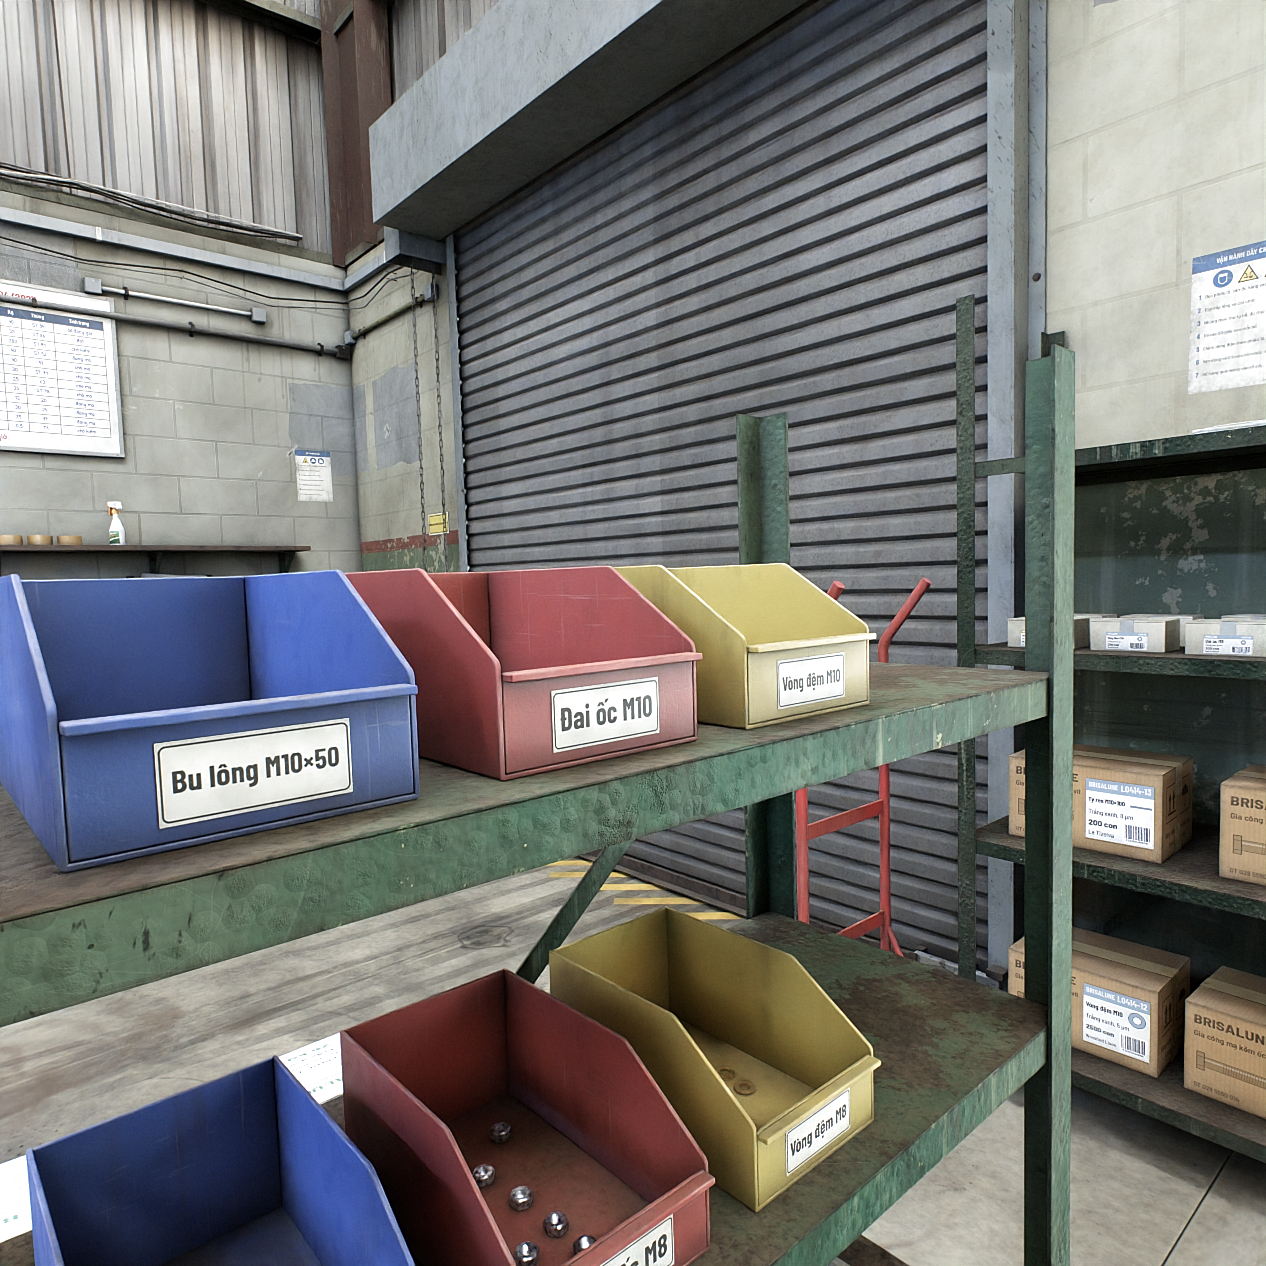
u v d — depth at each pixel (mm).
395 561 4900
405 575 446
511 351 3787
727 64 2776
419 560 4682
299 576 443
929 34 2250
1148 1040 1714
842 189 2477
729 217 2801
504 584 606
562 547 3610
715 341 2883
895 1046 702
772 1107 622
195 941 277
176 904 273
